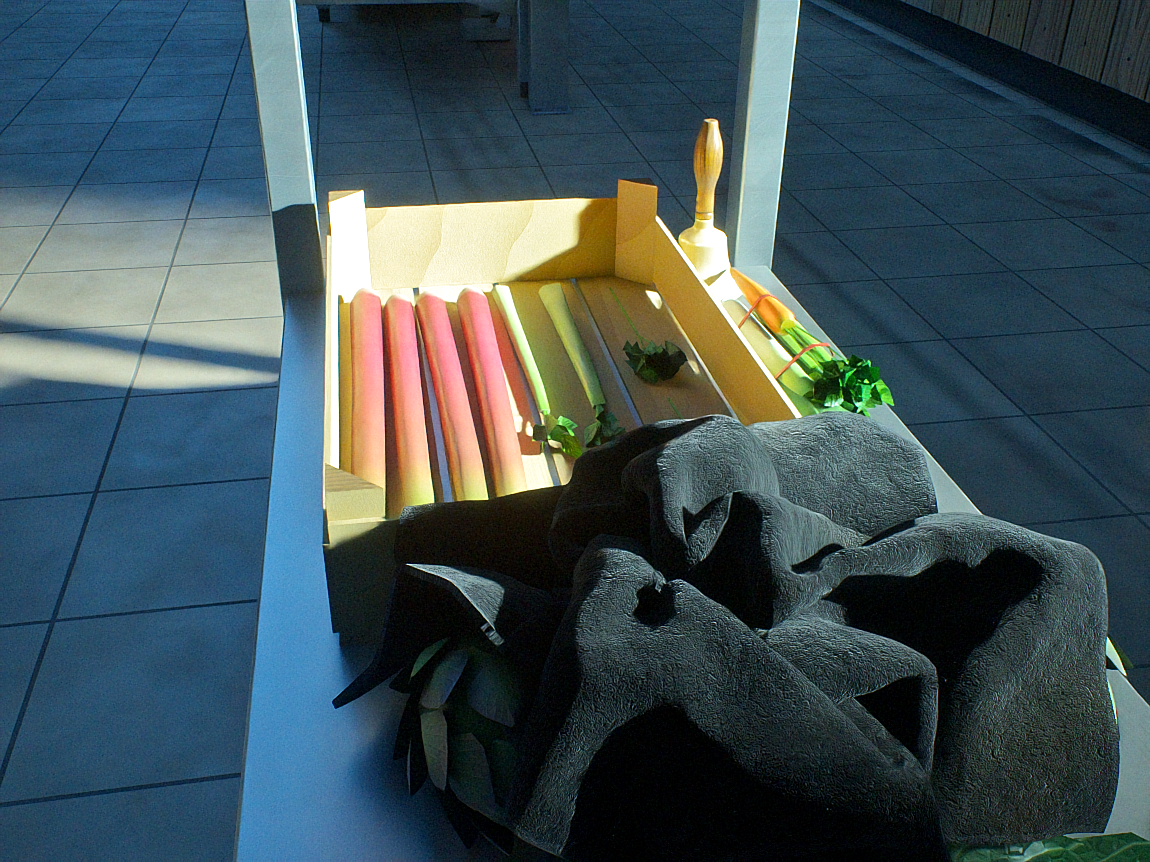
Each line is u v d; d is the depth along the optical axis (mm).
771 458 618
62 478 1155
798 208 1893
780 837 446
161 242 1727
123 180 1980
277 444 828
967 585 517
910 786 448
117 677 905
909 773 452
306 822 533
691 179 2022
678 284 986
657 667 454
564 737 447
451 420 821
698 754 448
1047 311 1539
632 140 2231
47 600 987
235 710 874
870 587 523
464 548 590
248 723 588
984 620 502
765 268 1132
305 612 664
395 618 532
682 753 451
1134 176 2057
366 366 887
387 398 882
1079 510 1124
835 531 562
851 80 2679
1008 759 493
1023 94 2574
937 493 781
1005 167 2099
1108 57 2212
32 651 930
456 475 764
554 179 2014
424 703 497
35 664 917
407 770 512
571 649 461
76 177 1991
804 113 2419
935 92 2585
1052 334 1476
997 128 2328
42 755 834
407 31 3122
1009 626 495
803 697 454
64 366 1369
